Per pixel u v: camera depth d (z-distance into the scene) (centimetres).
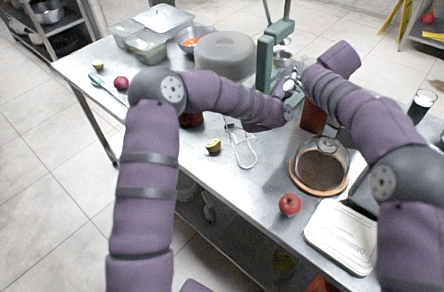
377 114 38.9
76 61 147.6
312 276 132.6
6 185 204.2
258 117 64.1
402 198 31.4
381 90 255.1
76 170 210.6
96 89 129.9
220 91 54.5
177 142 45.4
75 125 244.1
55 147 227.7
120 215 39.9
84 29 311.8
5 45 353.3
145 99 43.2
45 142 232.1
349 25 339.9
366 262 70.0
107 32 295.5
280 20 92.3
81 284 155.6
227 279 154.3
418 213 30.0
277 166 95.5
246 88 61.1
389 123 37.1
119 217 39.8
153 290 38.0
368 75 271.0
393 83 261.1
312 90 56.8
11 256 167.9
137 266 37.6
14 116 256.9
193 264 160.7
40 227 180.3
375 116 38.9
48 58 294.6
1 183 205.7
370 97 42.2
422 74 268.5
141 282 37.6
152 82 43.4
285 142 102.4
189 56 144.5
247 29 343.8
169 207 42.4
